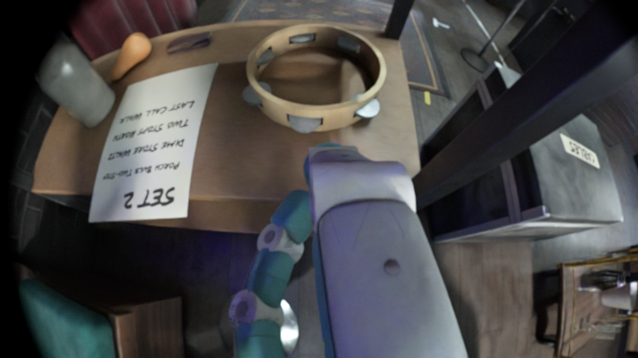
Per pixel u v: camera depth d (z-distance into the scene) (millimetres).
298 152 280
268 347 69
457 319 711
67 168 207
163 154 249
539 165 354
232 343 575
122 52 229
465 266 765
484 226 508
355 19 1037
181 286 600
